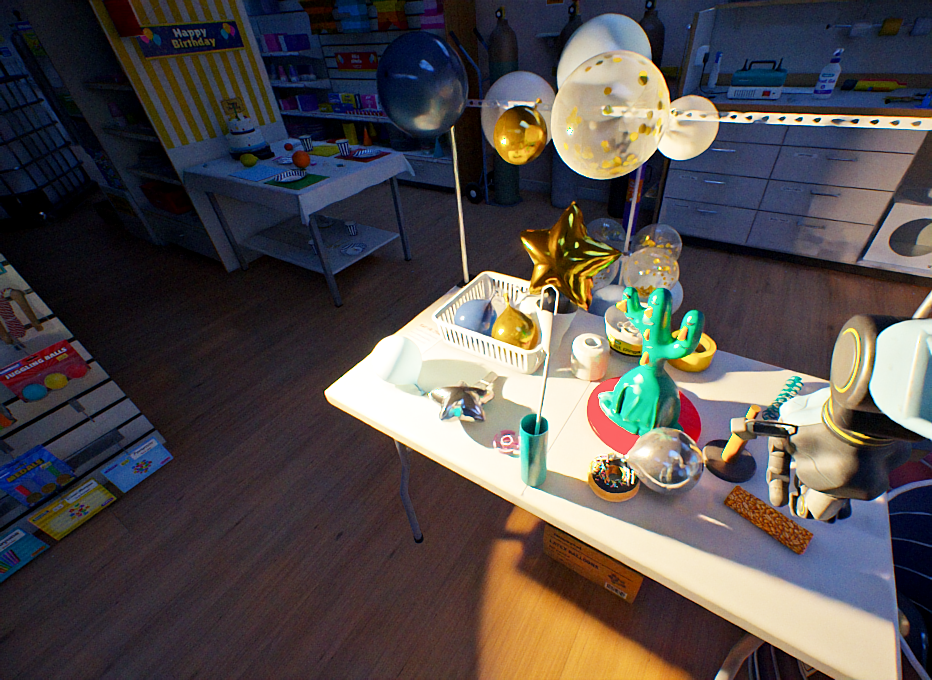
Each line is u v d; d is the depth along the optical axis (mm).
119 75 2824
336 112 4491
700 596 618
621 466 749
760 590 609
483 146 3545
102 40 2929
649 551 662
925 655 876
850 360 332
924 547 998
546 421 696
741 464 757
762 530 676
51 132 4459
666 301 684
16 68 6699
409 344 951
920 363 258
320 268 2625
